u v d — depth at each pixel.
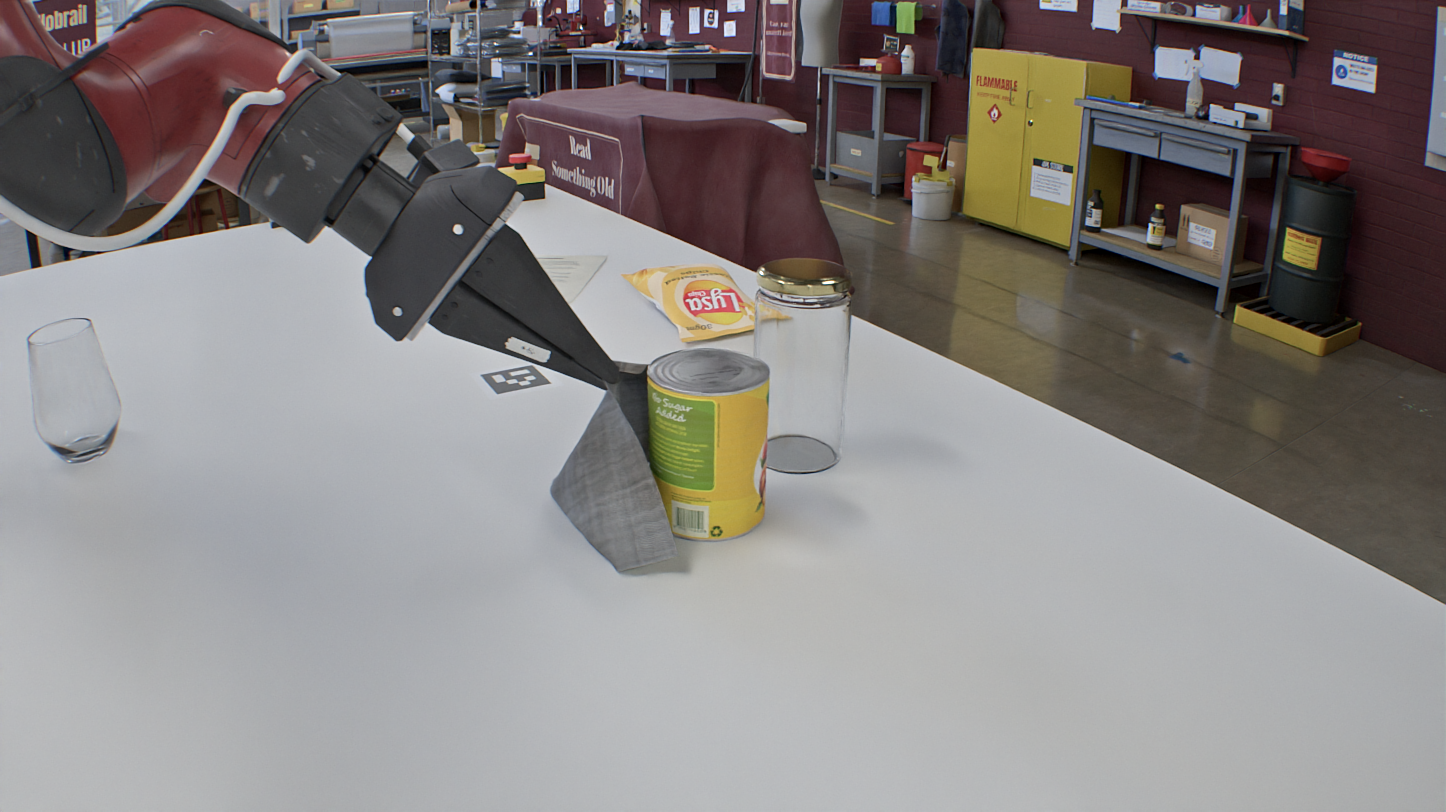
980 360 3.292
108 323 0.955
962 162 5.593
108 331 0.927
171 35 0.382
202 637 0.443
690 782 0.380
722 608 0.506
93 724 0.360
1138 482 0.646
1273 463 2.510
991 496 0.629
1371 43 3.309
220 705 0.394
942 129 6.097
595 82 11.041
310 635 0.458
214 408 0.733
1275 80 3.850
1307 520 2.180
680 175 3.579
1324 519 2.179
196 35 0.397
